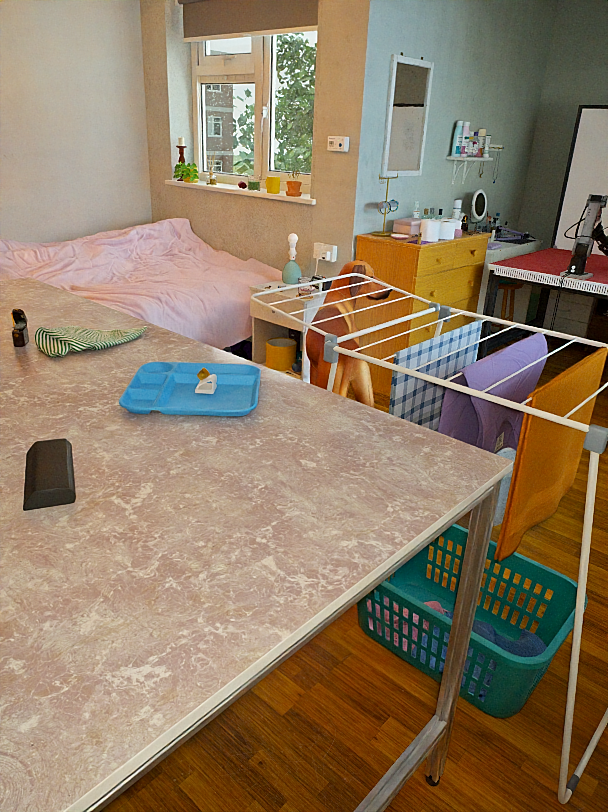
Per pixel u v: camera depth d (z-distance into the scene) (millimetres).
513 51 4073
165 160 4275
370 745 1485
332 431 1150
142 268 3740
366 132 3202
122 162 4256
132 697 596
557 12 4341
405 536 856
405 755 1232
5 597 713
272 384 1351
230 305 3441
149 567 772
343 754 1460
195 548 811
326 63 3190
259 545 823
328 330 2524
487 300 3611
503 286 4305
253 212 3841
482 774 1429
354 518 891
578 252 3237
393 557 820
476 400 1313
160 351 1518
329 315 2697
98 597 719
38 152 3818
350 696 1612
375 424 1186
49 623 679
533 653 1709
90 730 561
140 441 1080
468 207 4251
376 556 813
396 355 1385
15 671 618
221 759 1435
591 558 2199
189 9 3894
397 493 959
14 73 3585
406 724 1542
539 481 1399
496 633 1808
